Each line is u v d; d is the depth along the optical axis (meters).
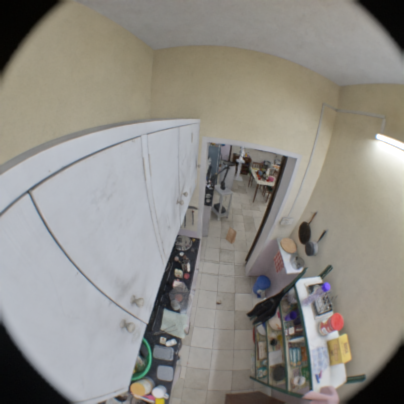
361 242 0.531
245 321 1.501
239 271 2.263
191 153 0.912
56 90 0.214
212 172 4.441
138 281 0.328
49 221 0.089
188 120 0.691
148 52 0.675
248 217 3.617
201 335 1.317
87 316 0.125
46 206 0.085
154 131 0.353
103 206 0.196
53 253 0.093
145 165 0.339
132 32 0.413
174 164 0.587
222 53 0.729
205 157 1.207
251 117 0.984
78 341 0.082
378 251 0.370
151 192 0.399
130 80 0.641
